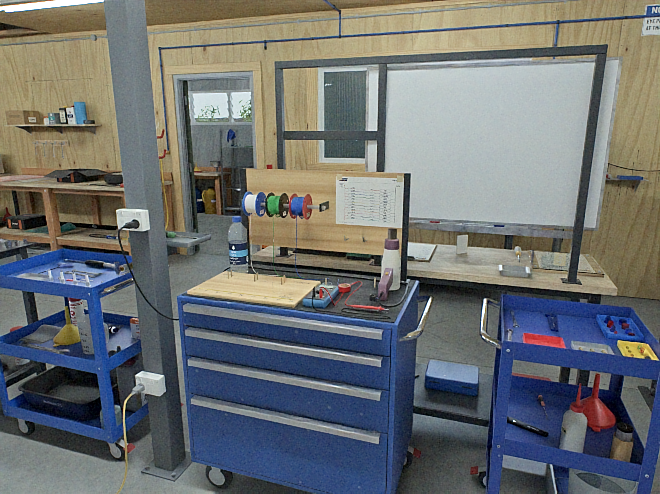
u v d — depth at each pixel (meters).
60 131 5.864
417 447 2.238
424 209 1.970
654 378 1.306
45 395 2.241
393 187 1.839
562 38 3.930
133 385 2.248
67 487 1.989
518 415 1.706
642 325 1.548
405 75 1.869
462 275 1.938
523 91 1.747
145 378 1.929
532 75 1.726
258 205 1.930
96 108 5.634
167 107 5.315
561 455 1.444
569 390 1.816
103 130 5.677
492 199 1.873
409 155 1.938
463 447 2.238
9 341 2.277
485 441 2.281
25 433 2.320
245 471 1.848
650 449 1.351
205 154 8.606
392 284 1.795
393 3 4.232
